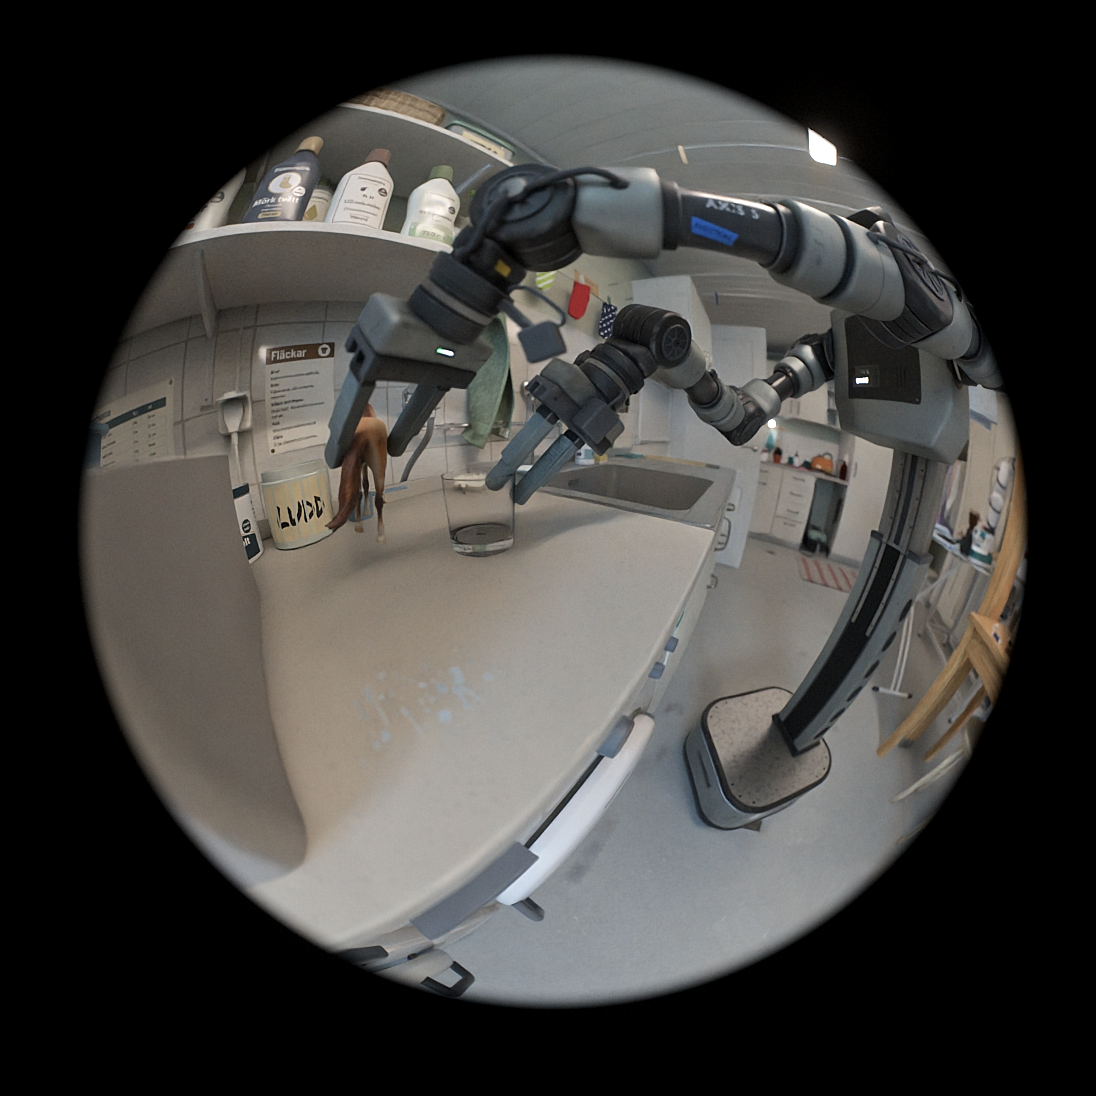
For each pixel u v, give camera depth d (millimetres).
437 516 440
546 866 167
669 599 232
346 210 146
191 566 54
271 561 260
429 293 130
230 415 226
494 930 195
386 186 160
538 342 149
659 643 184
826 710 411
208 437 223
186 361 129
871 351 200
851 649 391
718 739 595
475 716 126
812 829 286
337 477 473
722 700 729
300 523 297
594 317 1019
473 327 158
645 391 1524
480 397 656
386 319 118
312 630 166
